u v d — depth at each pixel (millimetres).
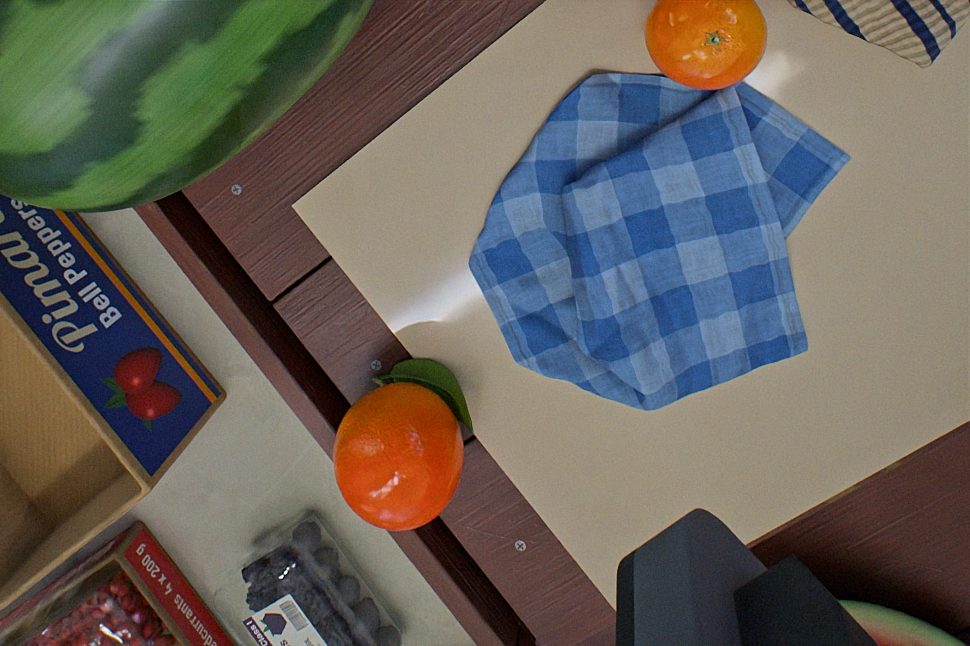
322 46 390
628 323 459
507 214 495
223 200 546
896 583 535
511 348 502
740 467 486
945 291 450
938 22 420
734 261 461
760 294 467
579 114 477
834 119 452
